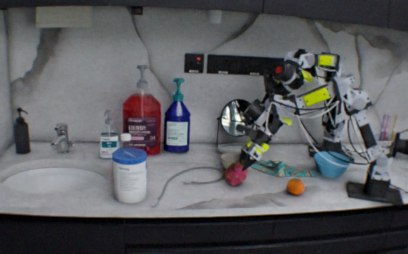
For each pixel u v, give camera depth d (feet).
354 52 5.509
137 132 4.843
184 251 3.892
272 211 3.809
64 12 4.478
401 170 4.874
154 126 4.877
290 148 5.601
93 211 3.536
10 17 4.674
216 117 5.526
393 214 4.176
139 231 3.744
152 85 5.254
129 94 5.247
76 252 3.730
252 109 4.103
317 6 4.073
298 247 4.093
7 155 4.646
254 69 5.352
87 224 3.748
